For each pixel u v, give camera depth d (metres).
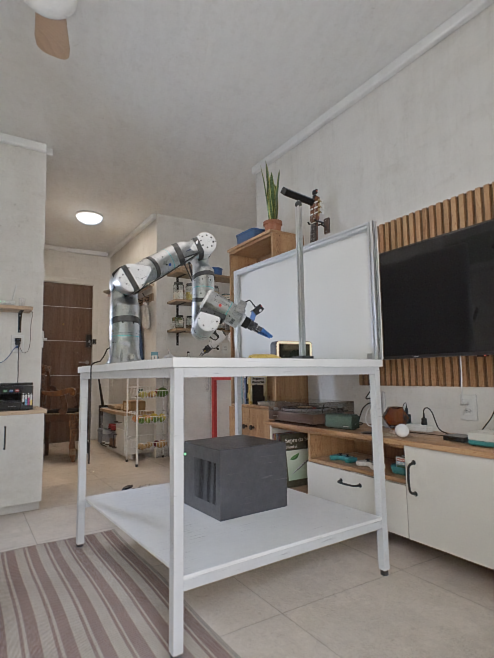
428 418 2.277
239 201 4.476
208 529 1.705
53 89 2.721
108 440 4.955
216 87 2.717
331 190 2.961
